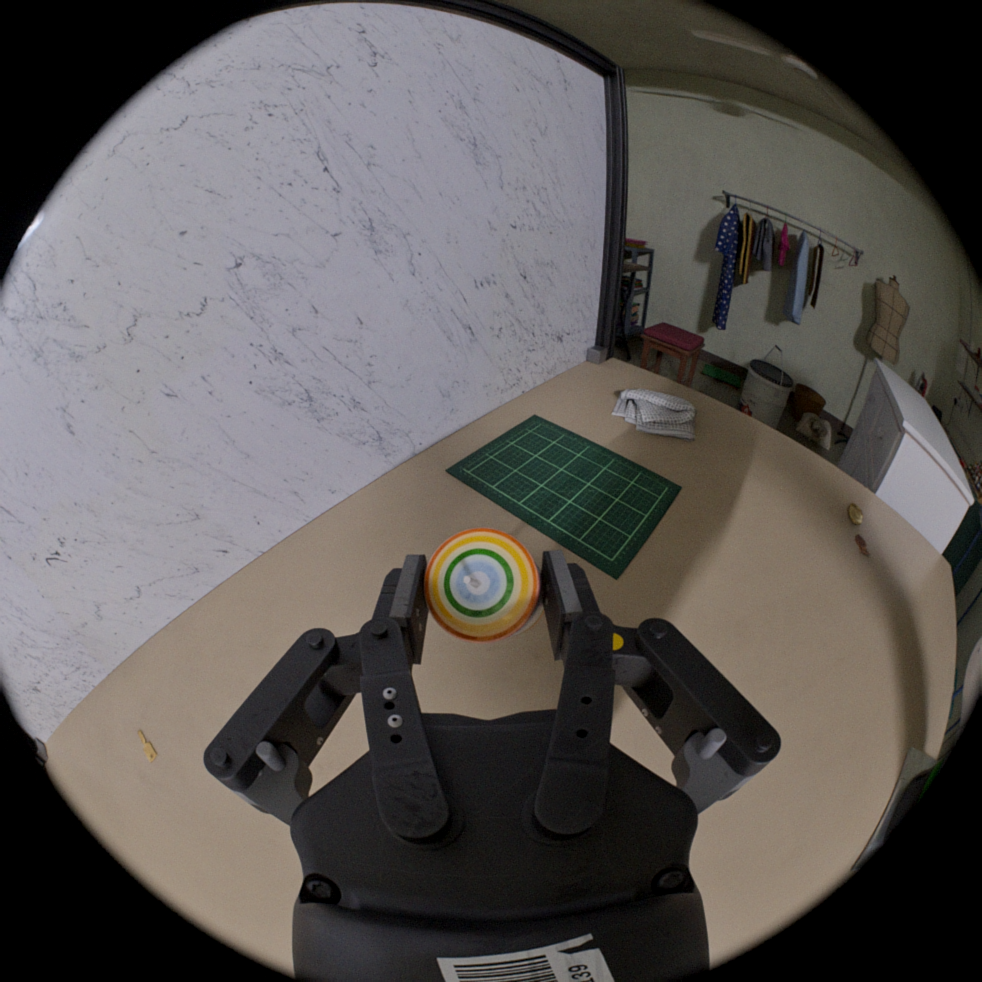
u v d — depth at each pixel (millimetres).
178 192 157
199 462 334
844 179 802
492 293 567
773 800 183
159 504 304
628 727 294
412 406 561
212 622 366
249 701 68
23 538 115
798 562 421
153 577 317
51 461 154
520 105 362
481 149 385
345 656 93
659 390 796
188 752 224
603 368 873
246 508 411
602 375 842
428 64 225
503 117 363
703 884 128
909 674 202
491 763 62
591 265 731
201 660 322
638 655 92
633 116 1746
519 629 122
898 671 221
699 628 369
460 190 411
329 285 365
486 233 489
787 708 267
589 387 793
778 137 1013
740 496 531
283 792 52
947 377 848
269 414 387
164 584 334
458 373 602
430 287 474
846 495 523
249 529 425
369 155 291
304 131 214
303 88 163
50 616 155
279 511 455
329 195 295
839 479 561
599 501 526
